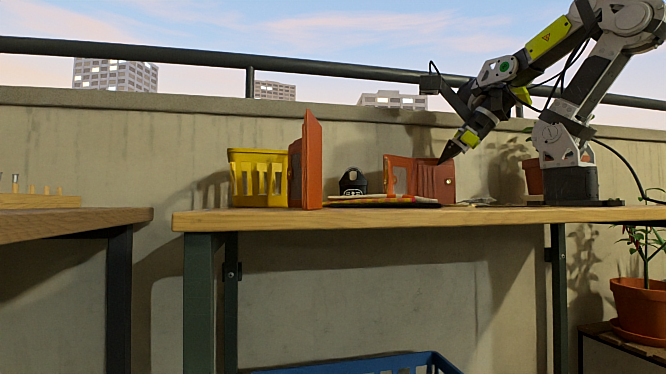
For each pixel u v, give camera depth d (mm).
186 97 679
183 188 678
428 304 788
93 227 404
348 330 739
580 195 508
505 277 843
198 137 691
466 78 884
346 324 739
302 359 712
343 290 742
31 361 594
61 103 624
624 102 1026
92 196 637
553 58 584
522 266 857
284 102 726
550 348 863
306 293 723
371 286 758
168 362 650
